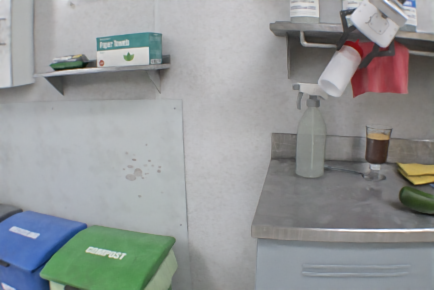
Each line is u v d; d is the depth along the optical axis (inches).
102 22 44.11
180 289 51.83
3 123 52.66
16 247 38.82
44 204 54.43
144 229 50.35
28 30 45.69
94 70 40.06
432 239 22.47
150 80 44.57
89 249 39.93
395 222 24.25
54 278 34.42
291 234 24.99
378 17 24.24
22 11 43.49
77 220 53.28
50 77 44.49
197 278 50.66
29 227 44.12
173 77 43.78
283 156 42.32
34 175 53.40
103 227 47.23
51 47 46.90
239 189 45.45
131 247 40.98
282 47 39.84
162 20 42.24
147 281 35.67
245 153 44.07
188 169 46.40
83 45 45.58
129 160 47.99
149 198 48.75
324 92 34.02
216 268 49.39
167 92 44.45
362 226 24.20
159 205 48.65
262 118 42.50
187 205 47.78
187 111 44.46
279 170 37.96
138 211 49.77
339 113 40.17
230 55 41.48
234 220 46.72
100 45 40.26
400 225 23.67
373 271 24.71
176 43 42.60
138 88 45.23
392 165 38.35
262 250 26.38
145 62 39.11
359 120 39.77
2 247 38.59
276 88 41.22
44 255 38.26
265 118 42.42
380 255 24.26
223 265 48.98
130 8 42.76
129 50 39.31
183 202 47.63
